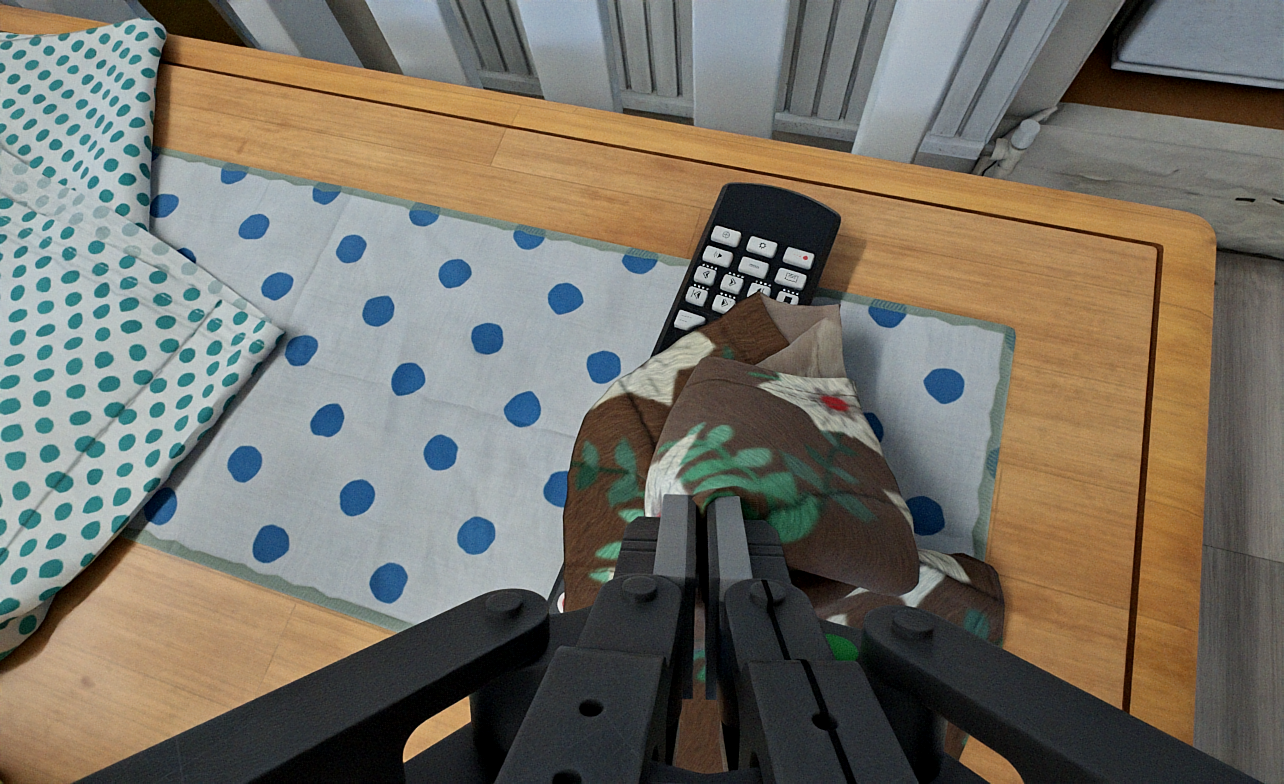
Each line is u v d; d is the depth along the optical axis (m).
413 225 0.306
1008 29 0.734
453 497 0.261
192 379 0.285
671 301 0.281
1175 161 0.932
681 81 0.927
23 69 0.358
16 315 0.292
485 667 0.081
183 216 0.320
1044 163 0.992
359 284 0.298
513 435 0.267
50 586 0.251
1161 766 0.063
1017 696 0.073
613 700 0.065
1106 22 0.788
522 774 0.056
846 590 0.181
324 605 0.252
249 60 0.357
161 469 0.267
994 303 0.268
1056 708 0.071
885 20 0.755
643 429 0.229
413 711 0.074
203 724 0.068
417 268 0.298
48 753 0.244
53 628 0.259
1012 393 0.255
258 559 0.260
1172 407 0.251
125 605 0.260
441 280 0.295
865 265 0.279
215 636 0.252
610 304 0.283
